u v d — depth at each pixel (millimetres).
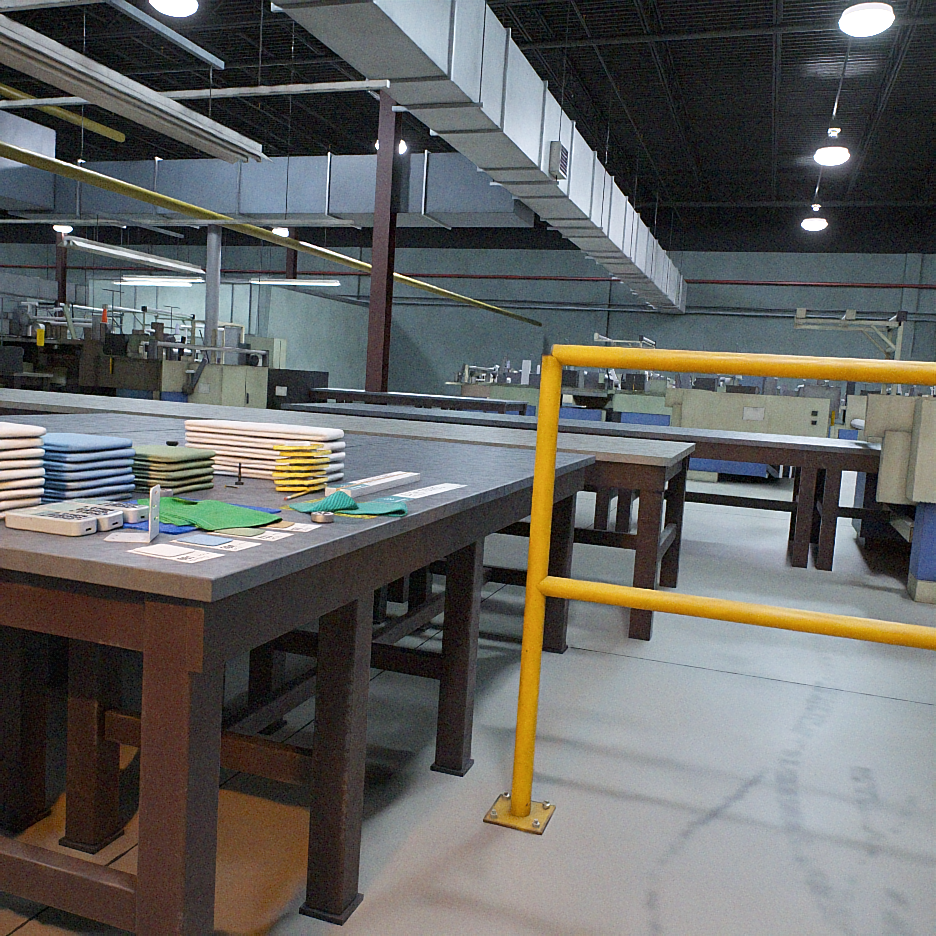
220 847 1840
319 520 1465
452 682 2234
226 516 1403
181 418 4190
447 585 2220
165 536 1275
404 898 1701
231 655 1150
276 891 1698
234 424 2012
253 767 1675
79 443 1466
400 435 3826
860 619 1780
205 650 1094
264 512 1442
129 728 1765
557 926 1643
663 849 1944
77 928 1551
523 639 2008
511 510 2387
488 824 2006
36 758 1885
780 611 1822
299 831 1924
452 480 2209
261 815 1983
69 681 1781
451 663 2231
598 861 1878
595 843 1952
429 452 2998
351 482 1895
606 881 1804
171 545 1195
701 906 1736
